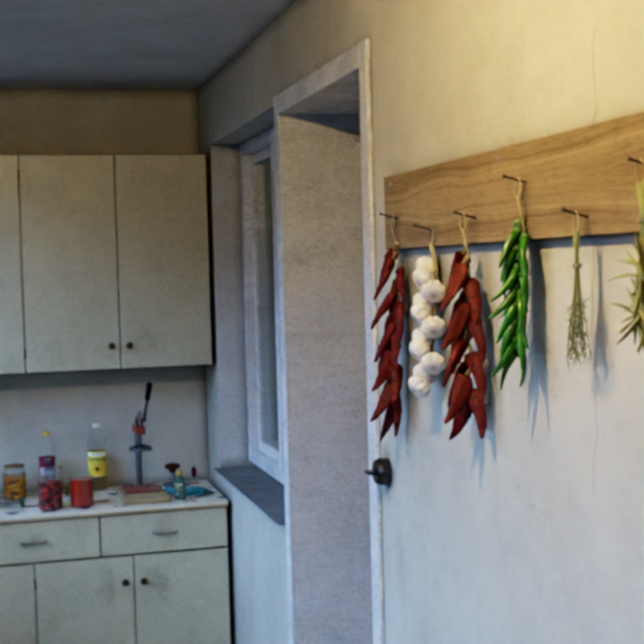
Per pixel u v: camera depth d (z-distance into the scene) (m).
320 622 3.958
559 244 2.008
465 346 2.297
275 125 3.901
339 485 3.958
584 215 1.865
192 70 4.834
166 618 4.898
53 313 4.974
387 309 2.732
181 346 5.116
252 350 5.143
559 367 2.025
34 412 5.262
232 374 5.177
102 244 5.015
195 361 5.134
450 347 2.507
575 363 1.895
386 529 2.970
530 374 2.136
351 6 3.090
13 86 5.117
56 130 5.243
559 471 2.039
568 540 2.017
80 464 5.321
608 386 1.865
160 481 5.415
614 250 1.831
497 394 2.281
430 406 2.636
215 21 3.899
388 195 2.798
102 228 5.013
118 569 4.840
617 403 1.840
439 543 2.614
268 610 4.340
